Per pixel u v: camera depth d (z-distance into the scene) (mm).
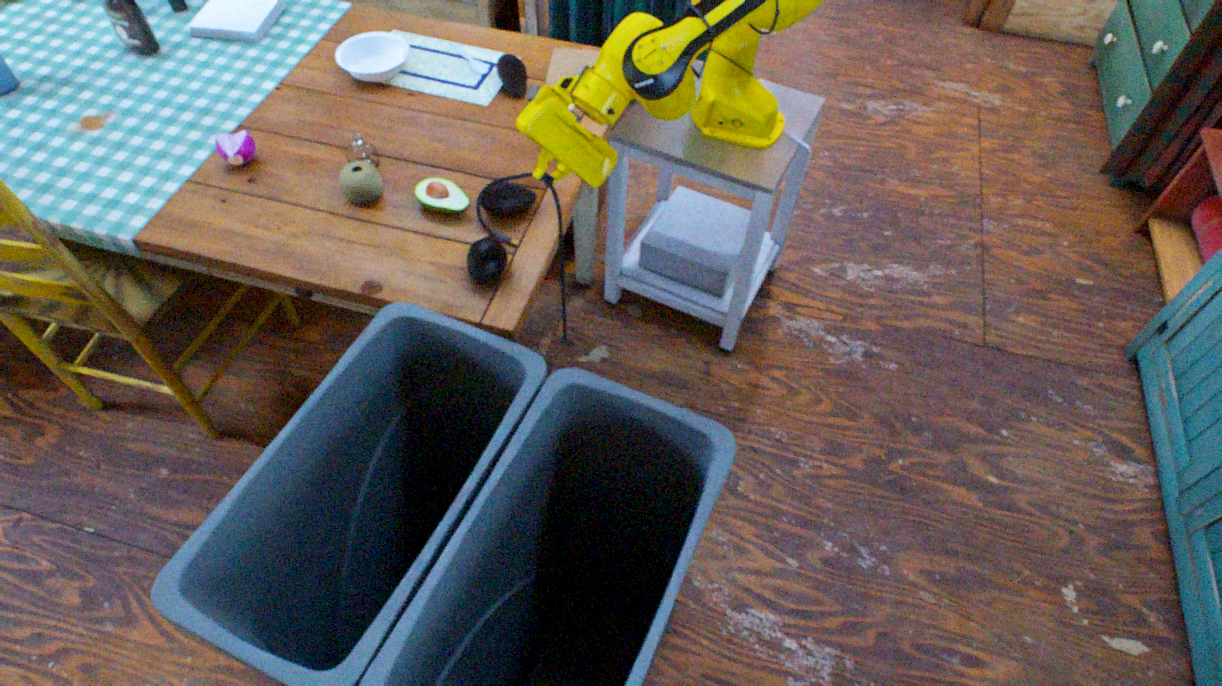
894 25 3249
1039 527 1861
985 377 2132
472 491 950
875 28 3231
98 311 1657
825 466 1953
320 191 1458
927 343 2202
